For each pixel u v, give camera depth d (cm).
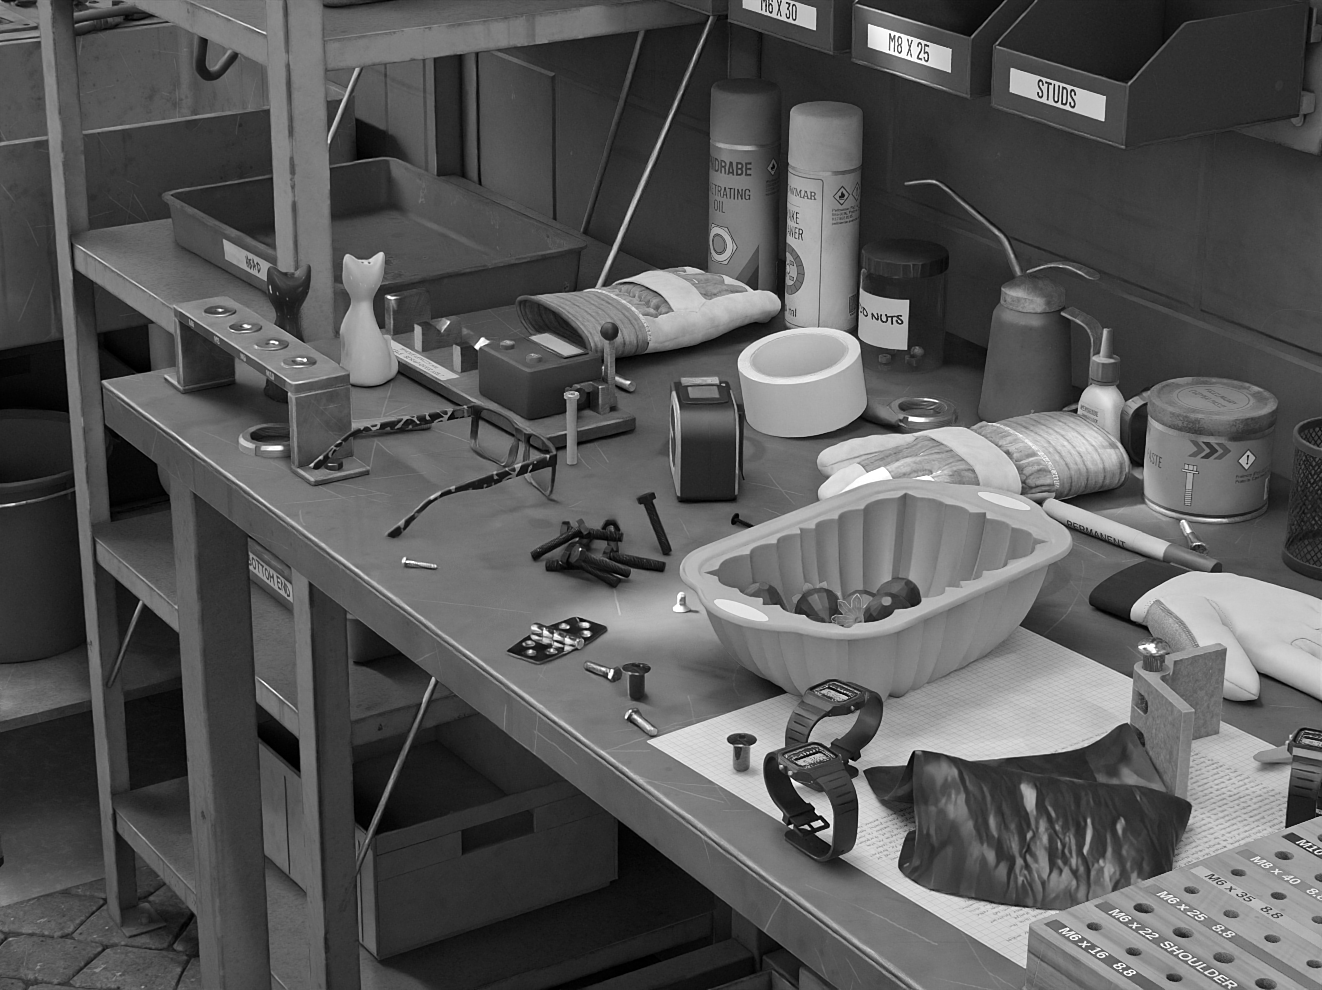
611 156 291.7
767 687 179.0
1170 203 219.8
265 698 271.6
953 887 154.0
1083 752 169.3
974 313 244.1
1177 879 147.7
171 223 299.5
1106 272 228.1
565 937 292.0
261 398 229.9
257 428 220.6
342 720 262.4
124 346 427.0
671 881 303.2
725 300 241.8
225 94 361.1
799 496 210.1
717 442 206.7
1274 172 209.3
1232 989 137.4
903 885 155.2
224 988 250.1
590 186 296.6
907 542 190.5
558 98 299.2
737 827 161.4
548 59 298.9
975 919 151.8
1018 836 154.6
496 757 319.4
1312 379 210.2
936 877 154.5
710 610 171.2
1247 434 203.1
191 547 234.4
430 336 236.5
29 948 319.8
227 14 247.8
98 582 311.3
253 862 247.4
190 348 229.7
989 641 181.5
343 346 233.5
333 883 268.0
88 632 312.1
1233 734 173.0
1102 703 177.0
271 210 297.7
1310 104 202.4
